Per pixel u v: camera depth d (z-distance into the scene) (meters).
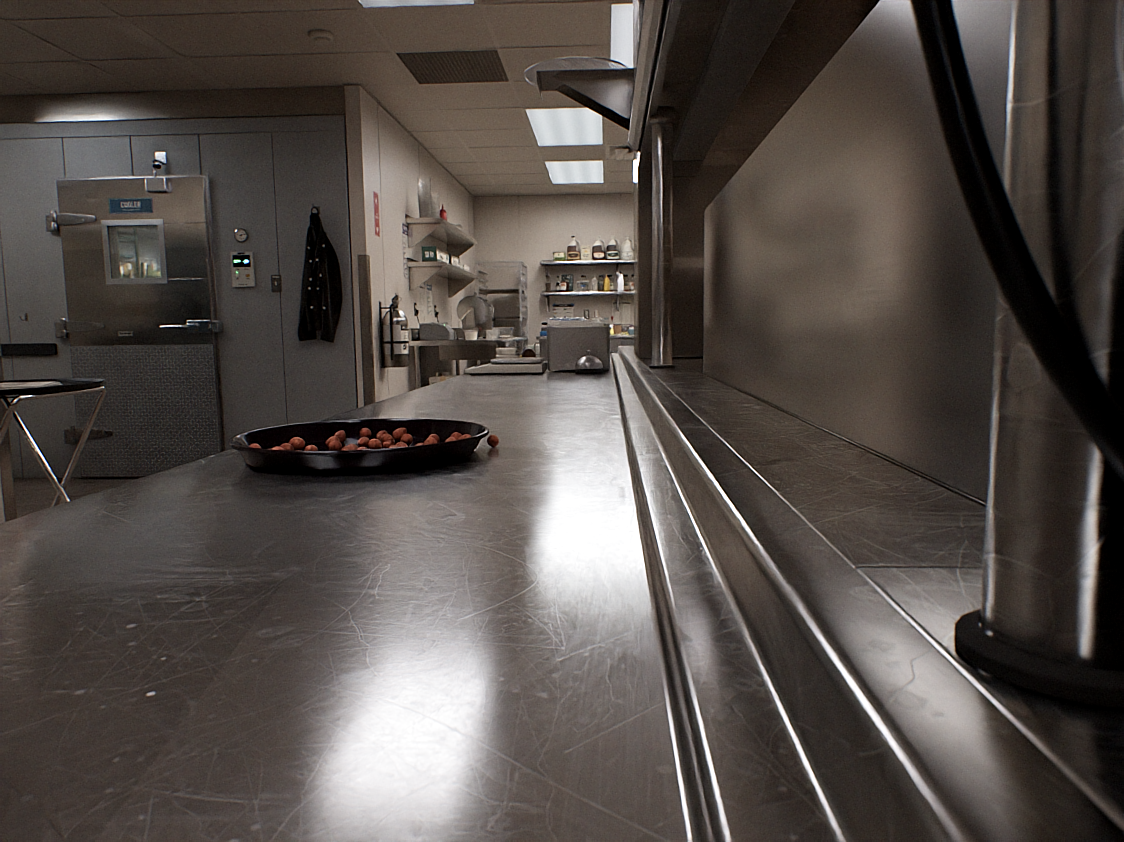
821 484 0.412
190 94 5.198
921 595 0.242
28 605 0.390
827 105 0.619
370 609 0.379
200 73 4.872
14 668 0.317
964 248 0.384
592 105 2.319
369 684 0.298
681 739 0.252
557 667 0.311
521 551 0.474
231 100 5.190
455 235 7.155
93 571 0.445
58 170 5.294
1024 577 0.183
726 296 1.144
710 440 0.577
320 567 0.447
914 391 0.448
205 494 0.653
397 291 6.034
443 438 0.954
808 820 0.184
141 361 5.368
